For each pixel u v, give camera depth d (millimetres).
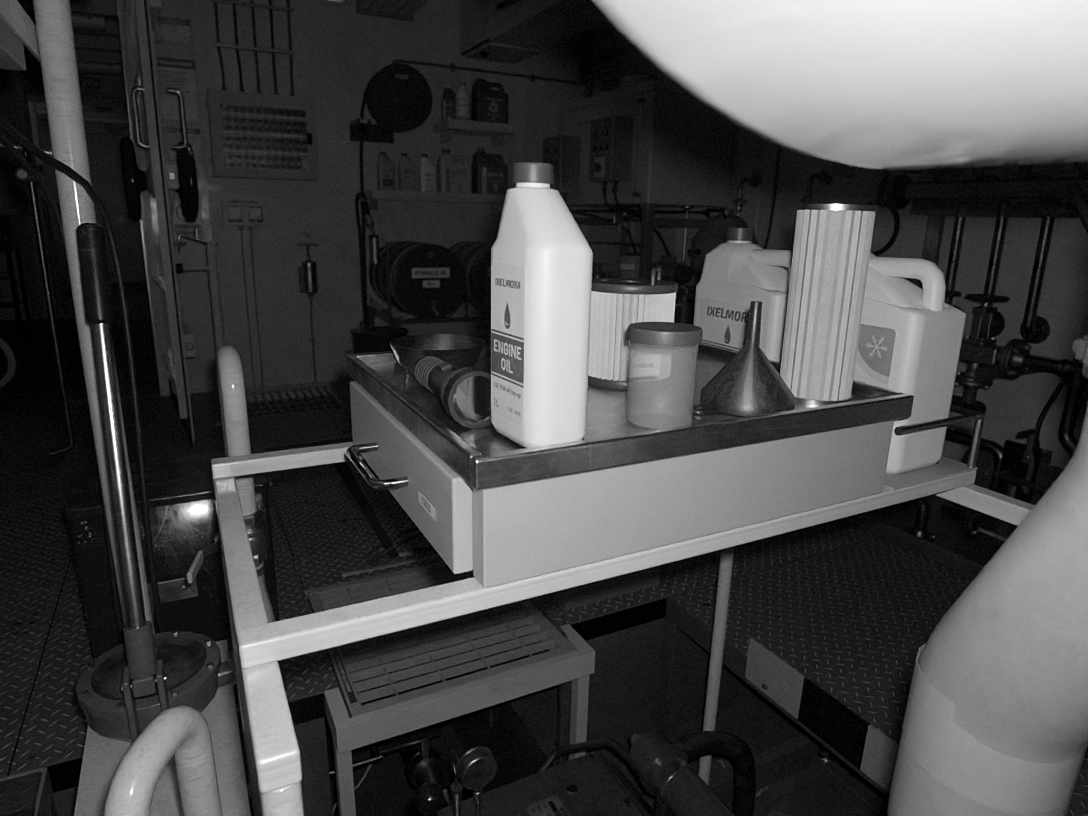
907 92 250
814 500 739
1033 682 404
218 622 1257
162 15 3174
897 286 842
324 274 3798
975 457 873
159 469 1283
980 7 194
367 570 1835
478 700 1396
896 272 845
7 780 1116
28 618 1573
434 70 3807
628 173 3155
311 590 1732
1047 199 1866
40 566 1808
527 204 553
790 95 285
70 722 1252
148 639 867
